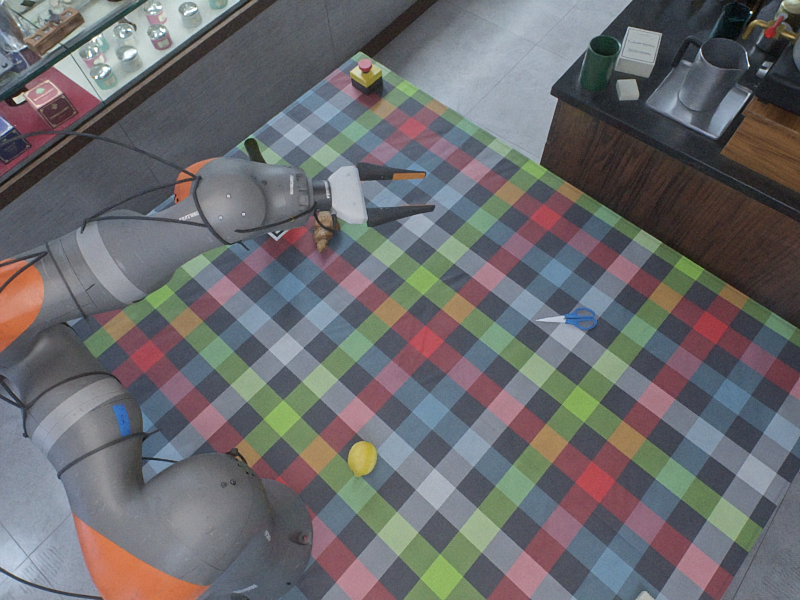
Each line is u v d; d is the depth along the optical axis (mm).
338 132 1612
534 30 2833
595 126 1439
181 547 731
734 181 1266
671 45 1456
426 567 1101
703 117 1339
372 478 1181
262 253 1440
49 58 1627
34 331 798
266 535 912
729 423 1202
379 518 1145
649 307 1330
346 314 1353
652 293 1346
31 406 770
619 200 1576
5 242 1802
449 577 1092
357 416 1241
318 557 1117
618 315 1324
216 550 754
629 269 1377
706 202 1385
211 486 772
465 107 2620
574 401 1236
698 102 1323
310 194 883
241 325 1351
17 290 762
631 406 1226
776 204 1239
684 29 1481
